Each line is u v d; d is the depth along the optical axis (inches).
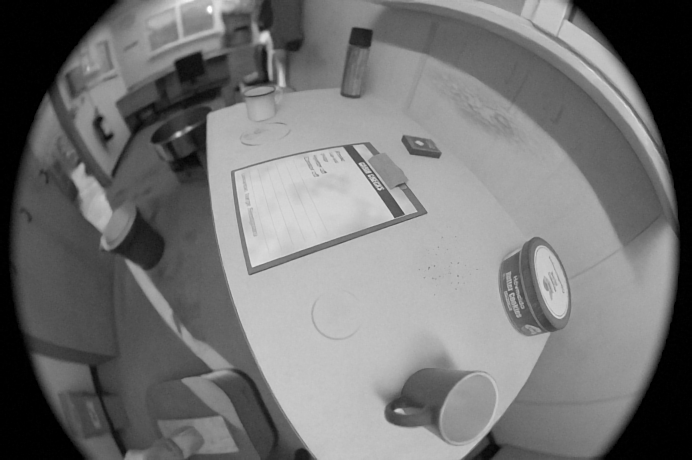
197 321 31.45
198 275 35.90
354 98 22.07
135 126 61.47
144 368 22.85
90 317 16.14
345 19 18.40
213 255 38.63
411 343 9.07
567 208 9.29
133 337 25.16
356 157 14.99
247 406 20.94
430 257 11.66
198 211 43.31
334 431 6.55
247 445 14.85
